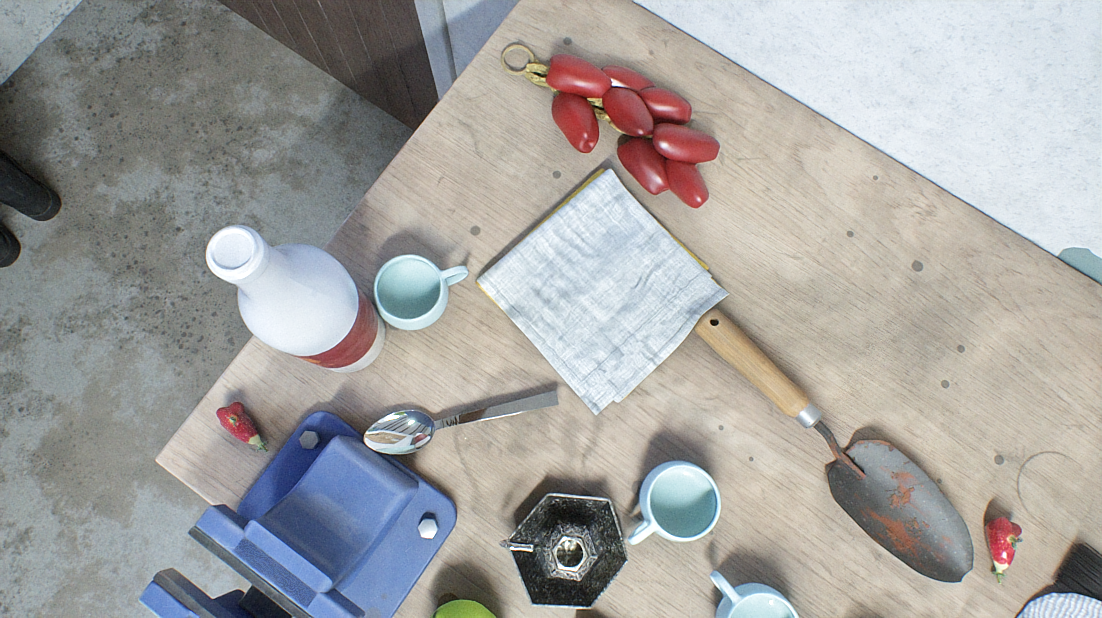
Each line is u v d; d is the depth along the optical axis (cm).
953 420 69.4
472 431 69.0
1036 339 71.2
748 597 61.5
